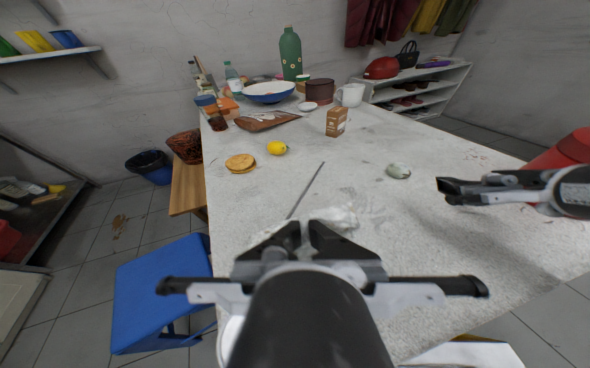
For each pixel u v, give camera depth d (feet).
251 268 0.370
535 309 2.251
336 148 1.726
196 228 3.746
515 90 4.635
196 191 2.707
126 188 5.056
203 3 3.129
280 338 0.174
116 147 4.591
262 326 0.195
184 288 0.358
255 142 1.985
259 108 2.821
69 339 2.512
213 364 2.173
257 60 4.054
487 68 4.928
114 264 3.314
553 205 0.473
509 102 4.822
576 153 0.827
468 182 0.603
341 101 2.540
